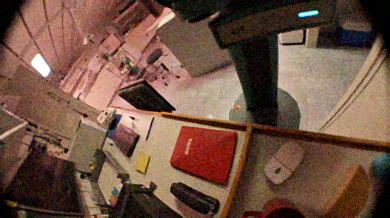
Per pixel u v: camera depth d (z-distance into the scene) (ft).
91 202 1.601
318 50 2.902
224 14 0.641
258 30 0.657
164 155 1.459
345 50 2.233
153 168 1.458
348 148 0.512
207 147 1.164
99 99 10.703
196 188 1.063
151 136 1.758
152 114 2.002
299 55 3.298
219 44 0.827
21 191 0.503
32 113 3.035
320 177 0.576
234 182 0.785
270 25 0.601
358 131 0.826
